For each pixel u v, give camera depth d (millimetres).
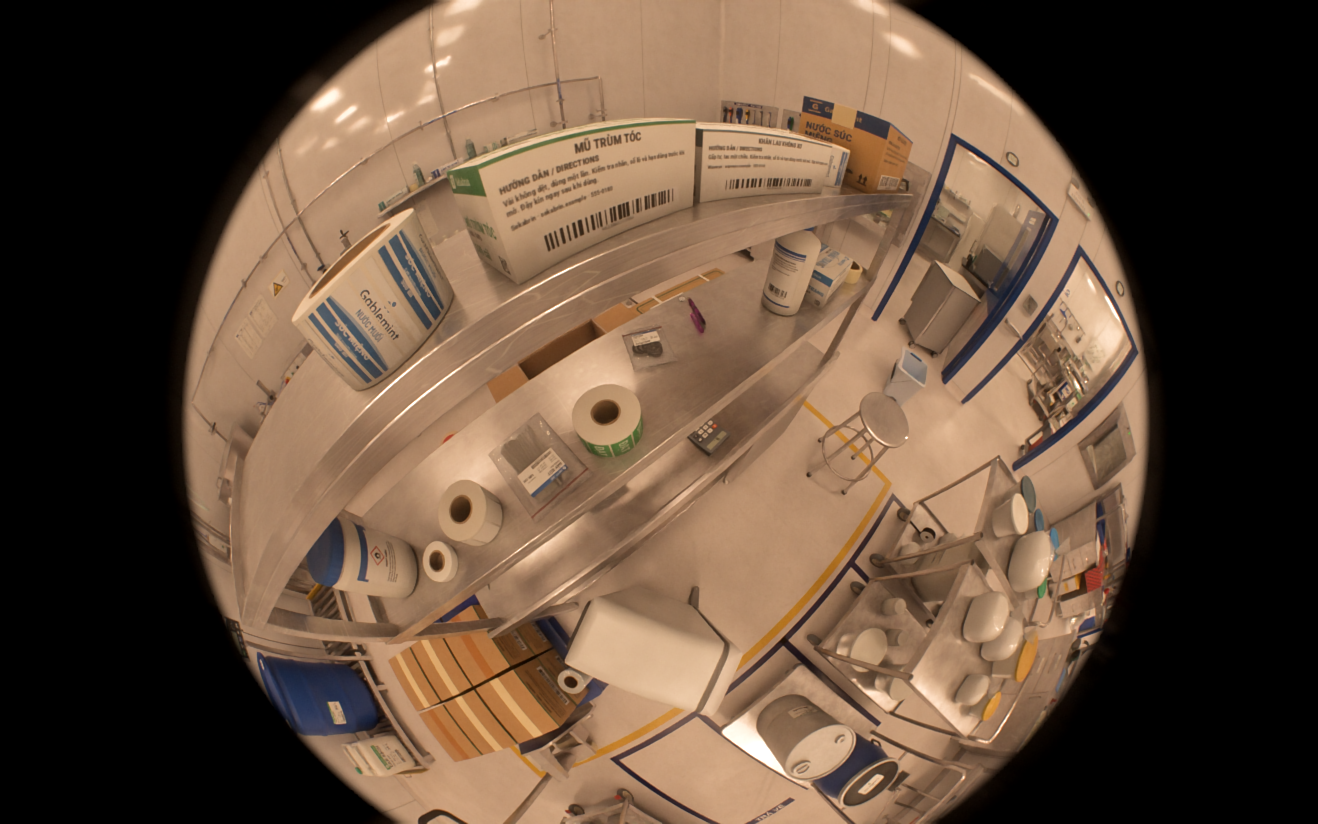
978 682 292
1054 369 2034
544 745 658
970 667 387
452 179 134
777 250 513
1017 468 1512
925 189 1150
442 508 362
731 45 1101
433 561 358
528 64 786
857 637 917
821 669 1114
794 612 1307
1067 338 1477
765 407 1001
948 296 1637
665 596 1316
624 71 1197
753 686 1109
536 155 119
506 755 783
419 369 125
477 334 141
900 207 449
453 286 192
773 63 1105
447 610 338
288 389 156
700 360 558
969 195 2087
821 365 1099
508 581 718
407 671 614
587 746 780
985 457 1675
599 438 420
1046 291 676
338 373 123
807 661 1152
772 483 1684
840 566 1412
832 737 528
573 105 1311
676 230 181
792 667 1030
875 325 2423
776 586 1389
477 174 105
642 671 470
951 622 515
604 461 460
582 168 147
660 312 629
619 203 191
